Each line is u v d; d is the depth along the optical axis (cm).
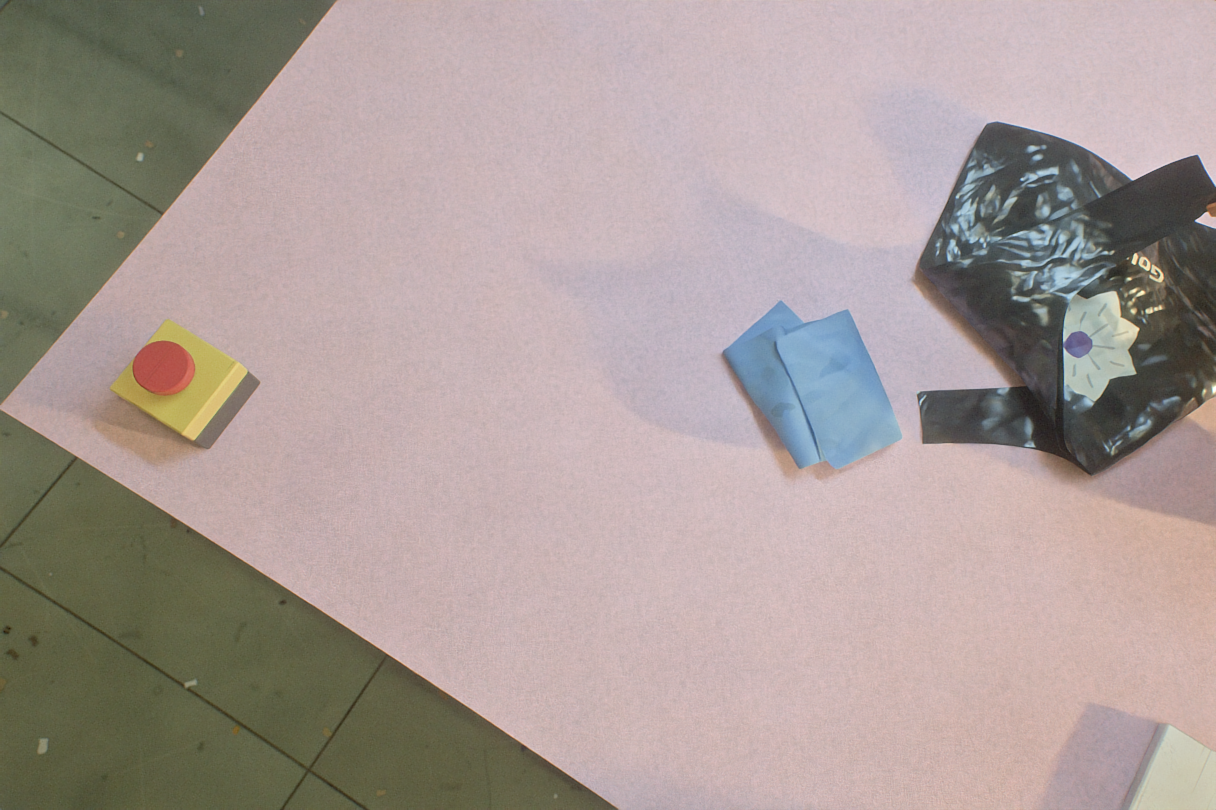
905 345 88.9
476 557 83.0
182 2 178.7
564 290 88.9
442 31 94.4
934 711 81.5
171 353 78.0
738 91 94.2
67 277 166.2
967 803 80.0
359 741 150.9
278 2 179.6
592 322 88.3
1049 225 84.8
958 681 82.2
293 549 82.6
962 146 93.7
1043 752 81.2
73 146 171.6
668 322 88.5
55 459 159.2
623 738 80.1
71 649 152.6
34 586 154.6
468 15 94.9
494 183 91.0
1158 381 85.6
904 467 86.2
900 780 80.2
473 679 80.7
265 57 177.0
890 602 83.5
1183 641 83.7
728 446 86.1
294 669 153.0
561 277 89.1
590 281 89.2
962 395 87.8
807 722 80.9
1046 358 83.8
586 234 90.2
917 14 96.8
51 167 170.5
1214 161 94.2
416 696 152.7
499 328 87.8
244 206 89.5
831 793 79.7
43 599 154.2
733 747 80.2
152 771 149.1
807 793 79.7
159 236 88.5
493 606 82.1
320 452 84.6
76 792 148.2
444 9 94.9
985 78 95.4
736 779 79.7
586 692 80.8
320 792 149.1
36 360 162.7
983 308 85.9
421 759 150.6
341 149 91.2
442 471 84.6
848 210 91.8
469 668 80.9
